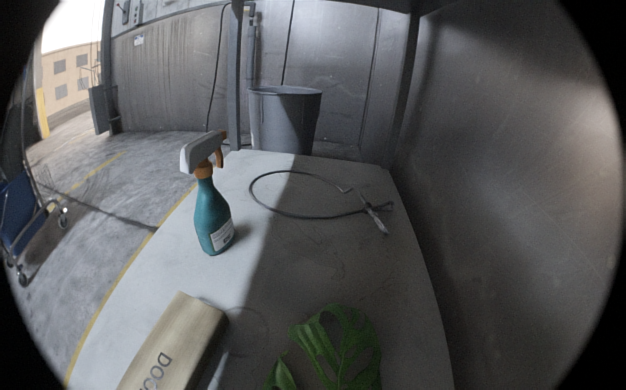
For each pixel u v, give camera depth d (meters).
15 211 0.255
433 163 0.494
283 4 1.188
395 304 0.330
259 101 0.809
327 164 0.771
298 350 0.256
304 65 1.457
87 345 0.149
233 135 0.773
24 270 0.282
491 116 0.270
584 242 0.084
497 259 0.233
